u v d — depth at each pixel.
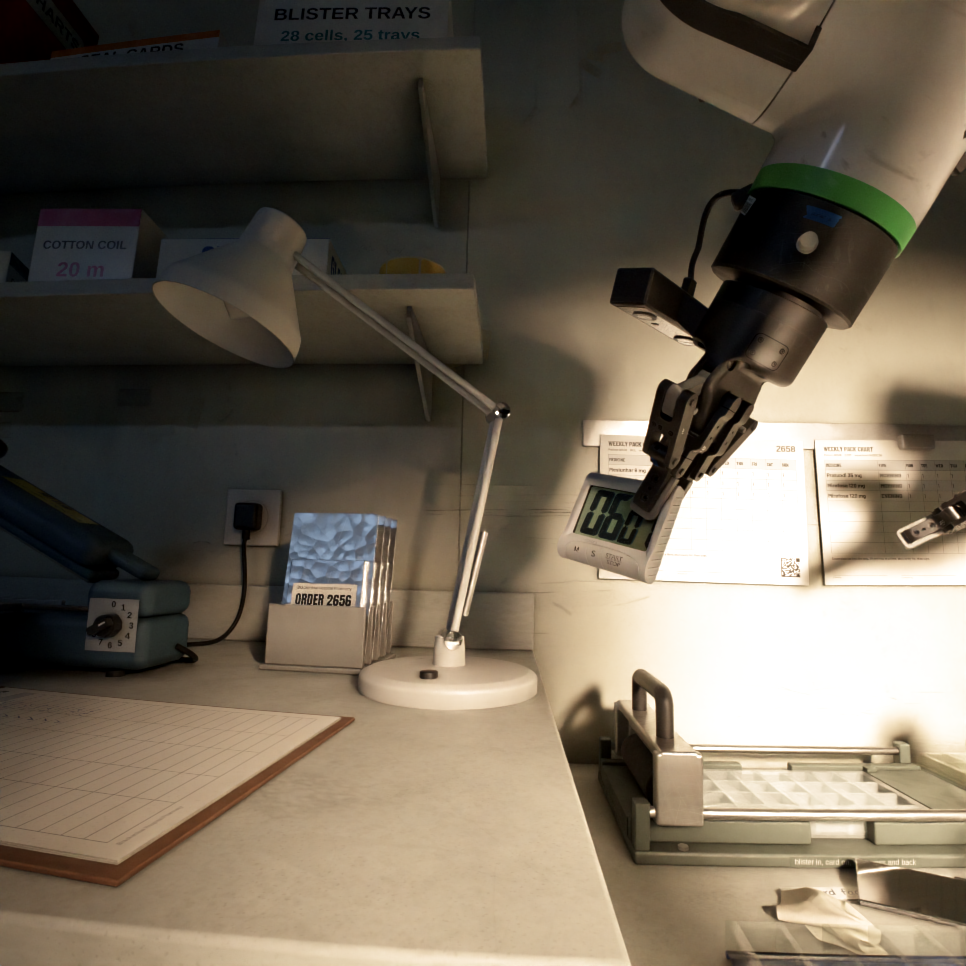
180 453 0.859
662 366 0.843
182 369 0.879
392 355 0.822
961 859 0.478
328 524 0.654
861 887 0.438
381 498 0.833
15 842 0.204
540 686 0.546
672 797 0.500
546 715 0.438
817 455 0.804
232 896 0.186
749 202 0.357
